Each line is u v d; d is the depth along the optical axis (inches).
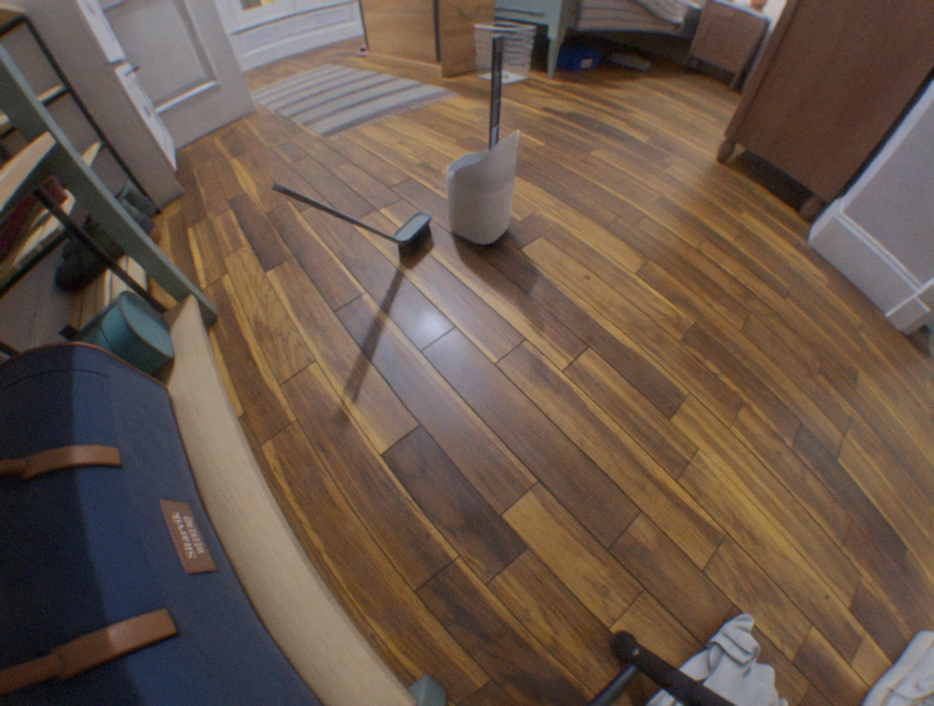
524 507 15.28
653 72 60.92
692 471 15.70
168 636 5.21
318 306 21.82
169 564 7.22
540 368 19.22
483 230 22.87
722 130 42.25
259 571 10.71
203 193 31.69
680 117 43.10
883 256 19.70
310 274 23.45
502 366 19.32
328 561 13.82
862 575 10.69
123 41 23.43
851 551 11.69
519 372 19.11
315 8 71.57
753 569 12.48
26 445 5.53
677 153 34.91
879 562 10.76
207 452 13.25
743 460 15.75
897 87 12.24
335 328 20.85
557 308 21.49
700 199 29.26
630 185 29.75
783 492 14.45
